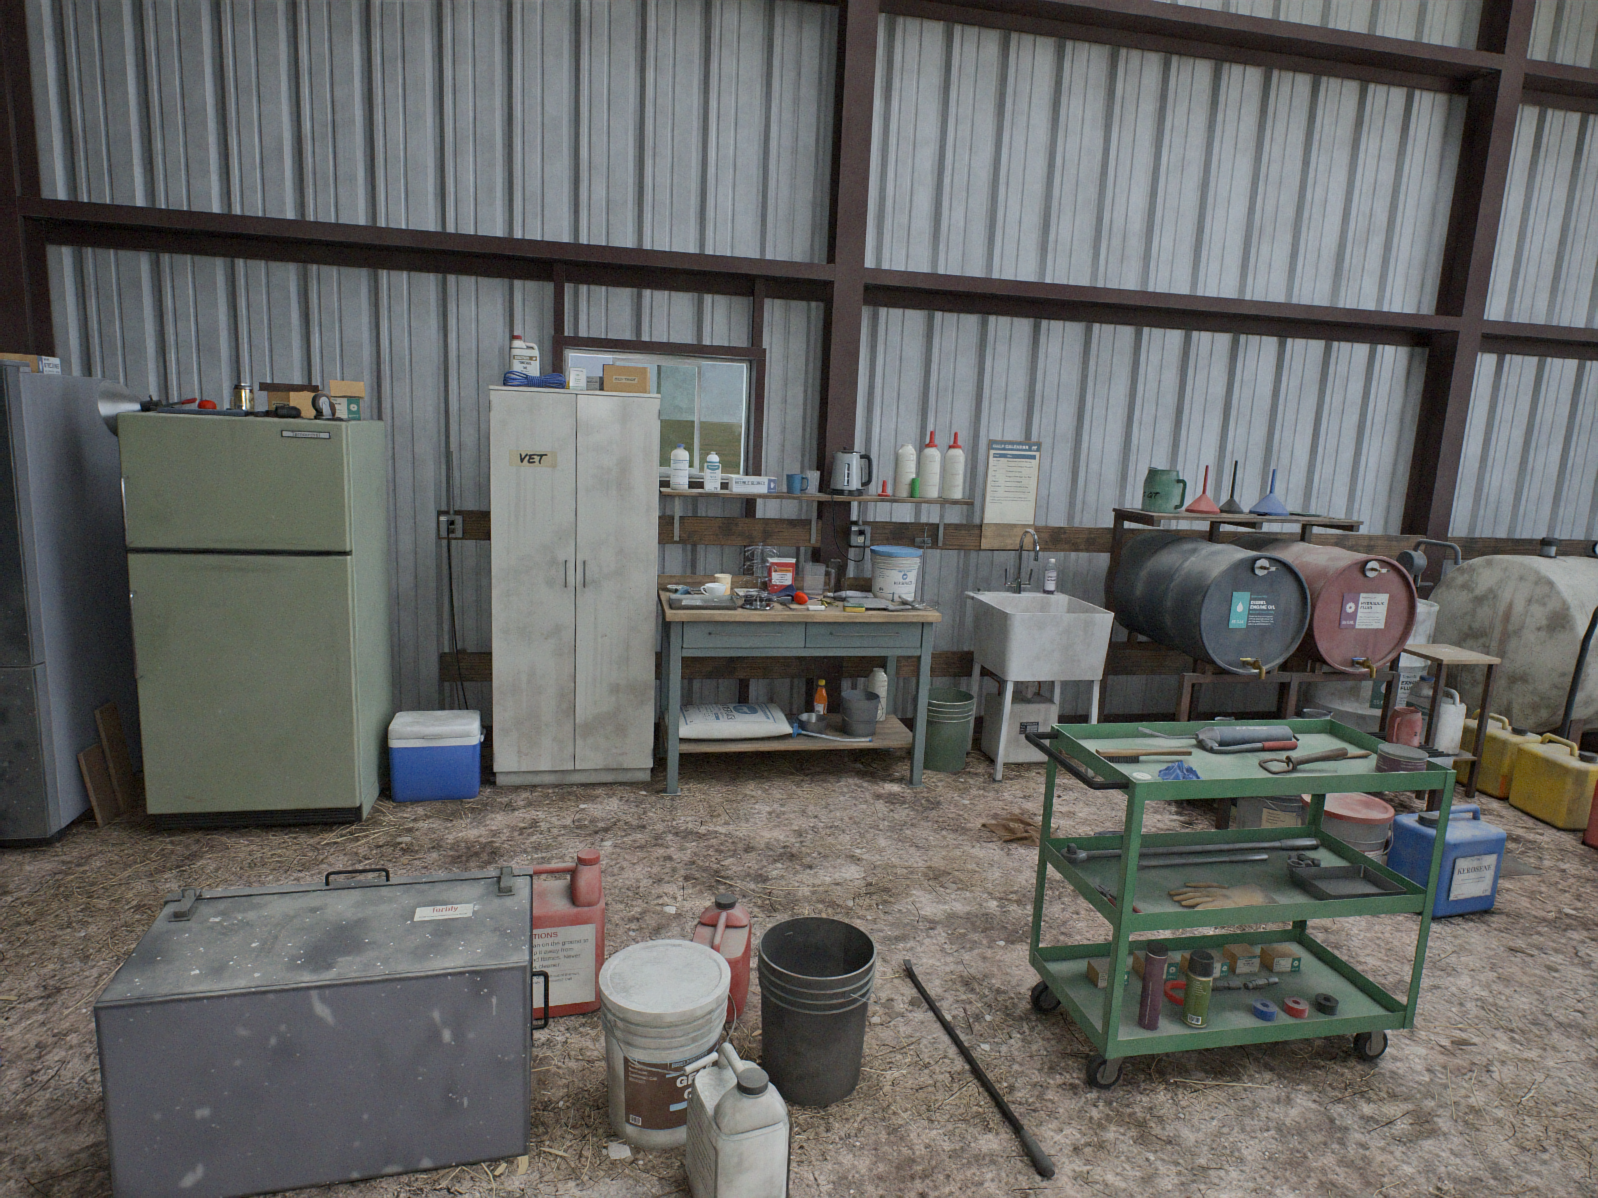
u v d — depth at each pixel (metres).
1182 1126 2.442
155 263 4.349
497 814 4.124
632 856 3.792
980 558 5.399
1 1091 2.368
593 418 4.188
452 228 4.547
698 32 4.631
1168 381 5.440
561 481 4.208
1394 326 5.489
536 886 2.838
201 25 4.196
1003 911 3.496
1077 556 5.525
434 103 4.463
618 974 2.337
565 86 4.545
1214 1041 2.555
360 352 4.559
